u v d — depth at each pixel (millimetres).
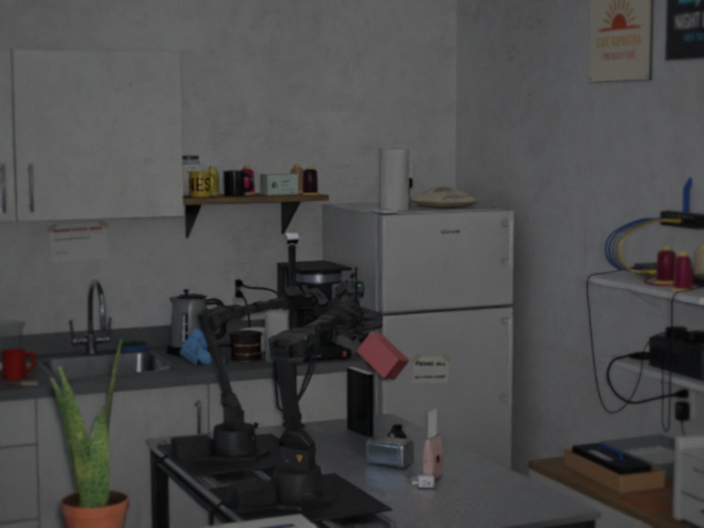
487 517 3461
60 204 4655
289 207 5236
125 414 4542
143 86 4730
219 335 5021
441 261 4913
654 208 4350
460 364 4989
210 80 5161
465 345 4989
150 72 4735
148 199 4779
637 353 4255
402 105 5499
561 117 4844
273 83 5265
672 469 3982
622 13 4450
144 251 5125
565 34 4794
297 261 5038
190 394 4628
